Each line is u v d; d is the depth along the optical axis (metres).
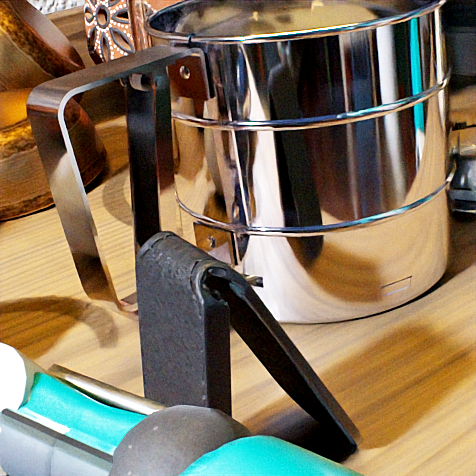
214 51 0.240
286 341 0.181
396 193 0.256
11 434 0.077
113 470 0.070
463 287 0.280
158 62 0.230
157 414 0.073
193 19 0.308
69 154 0.217
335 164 0.247
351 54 0.234
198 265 0.171
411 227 0.264
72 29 0.621
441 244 0.279
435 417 0.221
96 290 0.243
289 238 0.258
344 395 0.235
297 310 0.268
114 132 0.489
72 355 0.272
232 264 0.269
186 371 0.179
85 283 0.246
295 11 0.323
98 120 0.517
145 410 0.078
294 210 0.253
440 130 0.264
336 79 0.236
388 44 0.237
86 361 0.268
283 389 0.229
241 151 0.250
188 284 0.171
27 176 0.383
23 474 0.077
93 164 0.410
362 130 0.244
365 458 0.210
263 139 0.246
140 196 0.255
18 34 0.451
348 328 0.267
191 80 0.248
